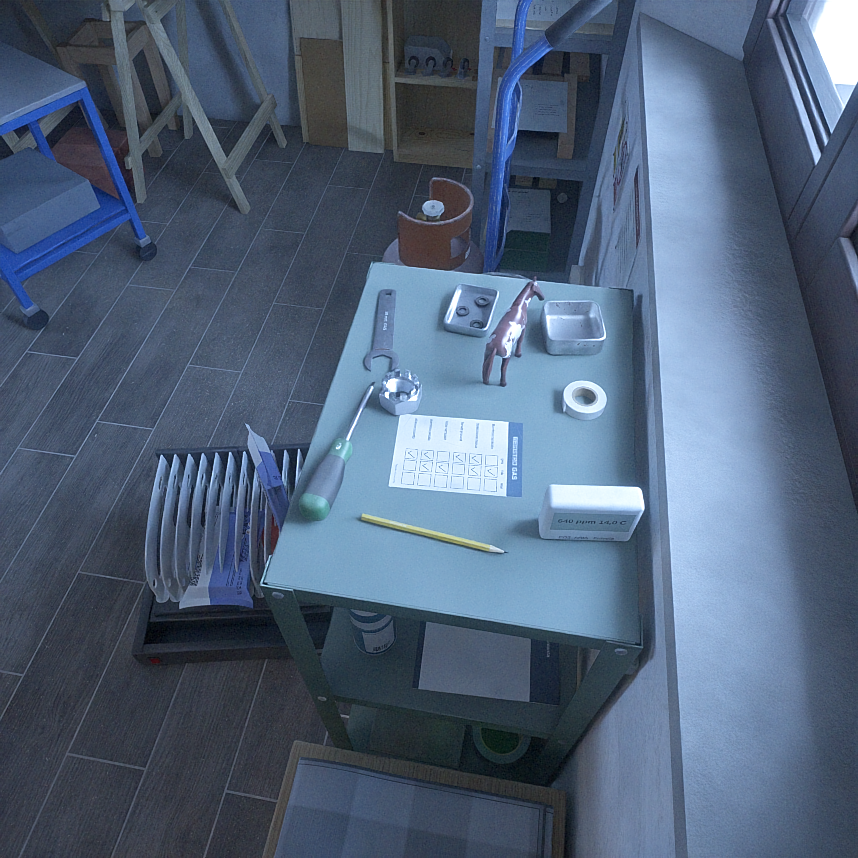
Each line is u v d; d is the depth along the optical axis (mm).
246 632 1540
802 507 660
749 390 754
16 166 2160
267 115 2662
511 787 948
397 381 817
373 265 983
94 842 1294
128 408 1957
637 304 974
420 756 1268
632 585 675
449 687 962
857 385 653
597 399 806
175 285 2290
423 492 743
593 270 1617
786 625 587
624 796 686
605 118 1691
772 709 544
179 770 1371
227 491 1482
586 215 1915
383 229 2479
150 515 1436
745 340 802
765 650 574
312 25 2553
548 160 1848
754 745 528
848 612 594
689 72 1222
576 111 2012
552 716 940
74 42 2530
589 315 906
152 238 2449
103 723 1426
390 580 679
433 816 897
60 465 1834
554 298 937
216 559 1434
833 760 521
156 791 1347
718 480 680
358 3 2436
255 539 1457
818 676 560
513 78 1117
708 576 616
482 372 794
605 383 840
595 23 1603
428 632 1011
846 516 654
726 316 827
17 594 1605
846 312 693
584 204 1889
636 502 652
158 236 2456
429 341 886
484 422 802
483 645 999
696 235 927
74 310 2215
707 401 744
